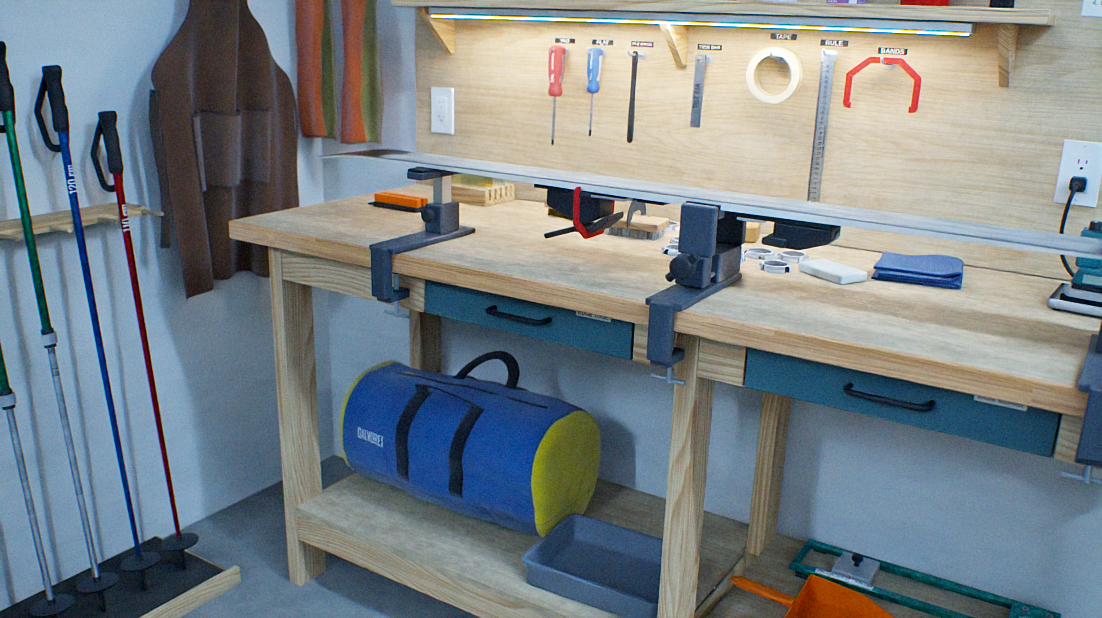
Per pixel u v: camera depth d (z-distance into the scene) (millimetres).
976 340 1378
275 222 2013
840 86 1872
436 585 2024
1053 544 1874
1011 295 1624
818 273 1693
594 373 2379
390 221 2055
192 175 2230
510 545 2087
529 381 2497
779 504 2186
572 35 2165
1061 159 1687
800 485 2146
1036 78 1681
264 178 2400
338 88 2617
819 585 1894
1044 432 1291
